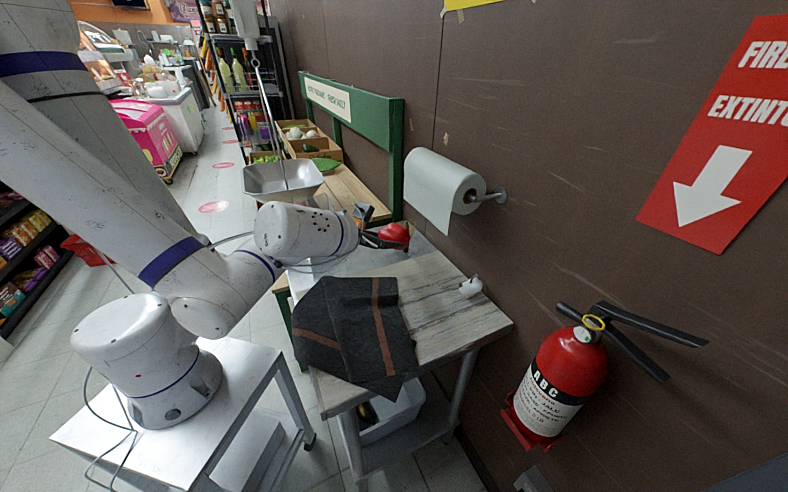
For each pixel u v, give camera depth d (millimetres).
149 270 413
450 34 682
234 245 2454
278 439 1010
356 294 778
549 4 459
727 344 364
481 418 1014
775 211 303
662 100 363
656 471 487
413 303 764
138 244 404
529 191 585
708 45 317
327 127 2062
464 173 627
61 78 465
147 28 9007
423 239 1039
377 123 1062
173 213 627
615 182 436
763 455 358
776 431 343
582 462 634
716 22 308
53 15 459
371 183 1478
